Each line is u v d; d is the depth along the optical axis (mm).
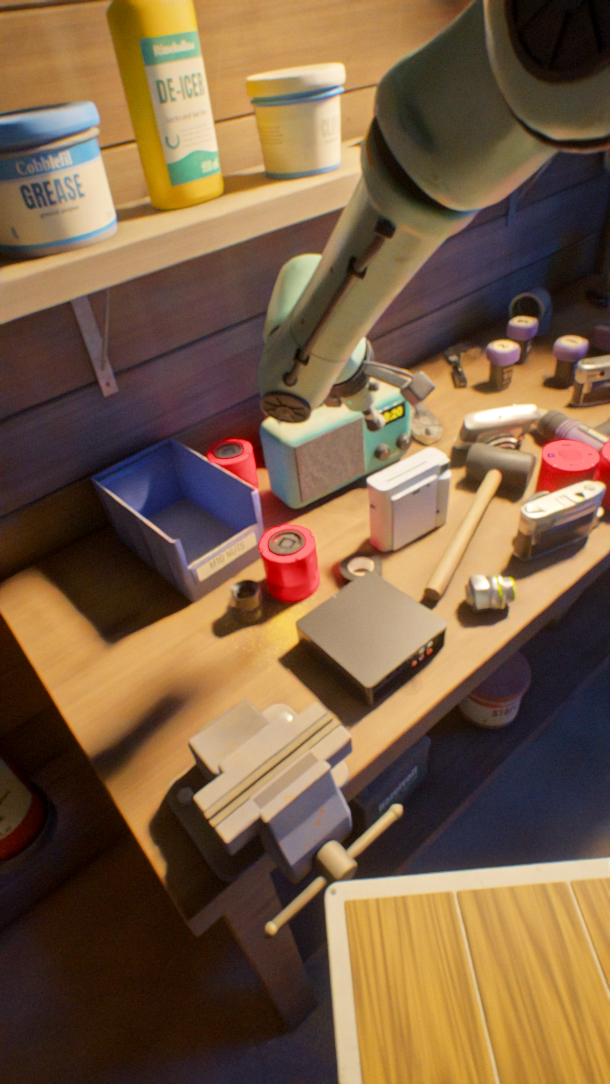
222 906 591
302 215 768
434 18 980
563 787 1478
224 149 866
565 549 862
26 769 1191
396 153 299
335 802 536
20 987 1295
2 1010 1267
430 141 286
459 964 432
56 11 675
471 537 904
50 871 1388
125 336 903
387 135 299
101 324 872
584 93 207
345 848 1196
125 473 952
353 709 706
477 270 1344
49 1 668
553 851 1372
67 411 901
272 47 841
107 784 671
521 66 220
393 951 443
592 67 198
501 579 782
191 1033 1200
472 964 433
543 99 219
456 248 1268
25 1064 1195
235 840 492
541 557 856
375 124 312
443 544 900
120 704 751
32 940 1361
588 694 1660
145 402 976
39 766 1210
